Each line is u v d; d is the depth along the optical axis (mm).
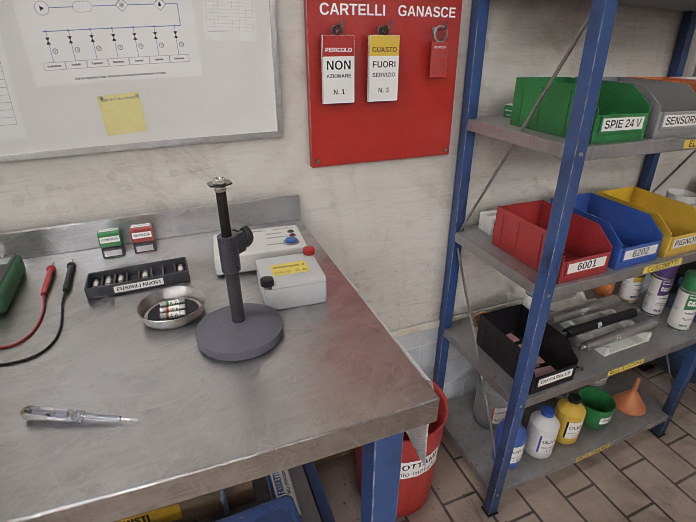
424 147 1082
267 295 667
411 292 1295
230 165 948
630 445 1504
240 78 871
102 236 831
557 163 1293
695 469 1404
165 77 820
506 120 1061
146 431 469
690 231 1128
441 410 1260
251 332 596
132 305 699
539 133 910
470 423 1474
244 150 946
